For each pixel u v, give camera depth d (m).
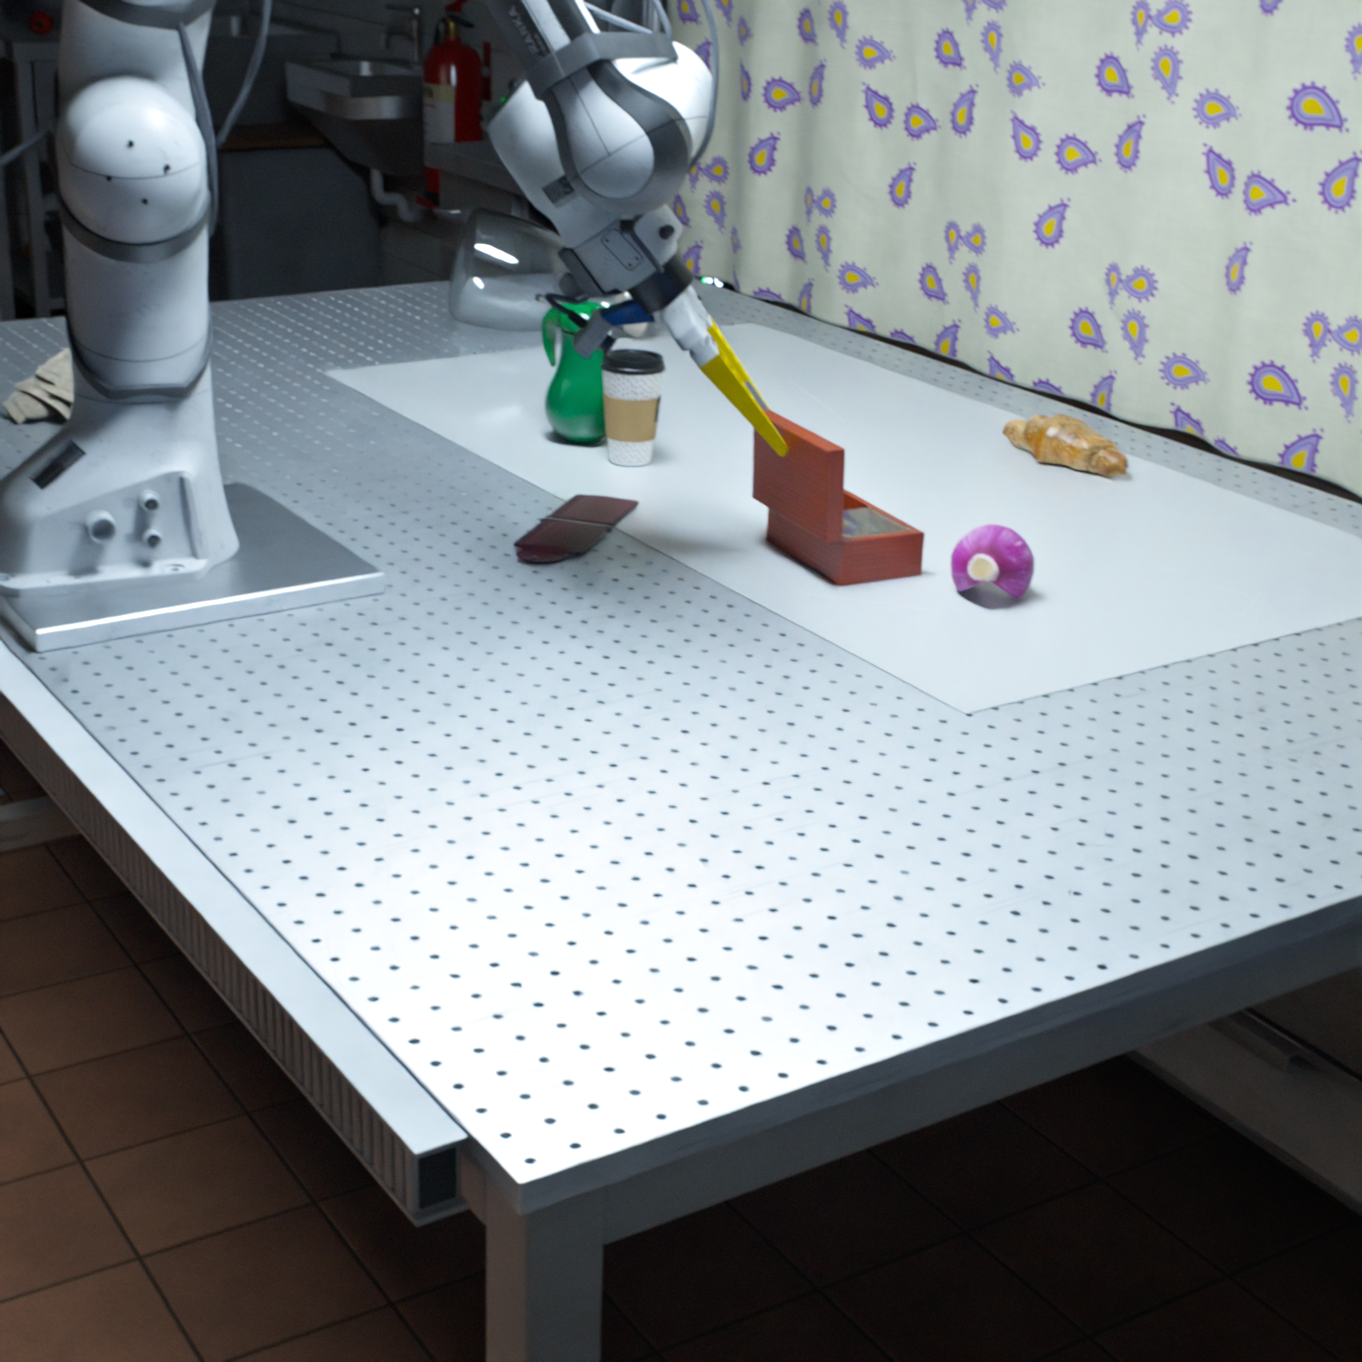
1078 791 1.451
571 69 1.592
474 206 3.932
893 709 1.575
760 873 1.323
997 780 1.463
